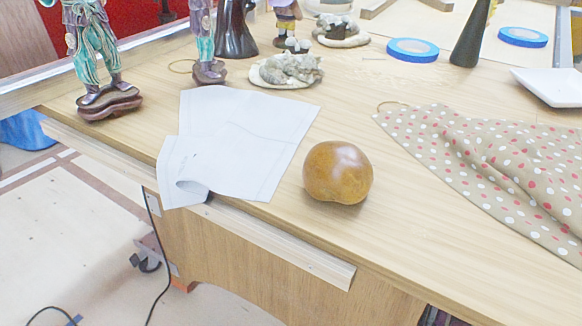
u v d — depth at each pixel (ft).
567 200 1.494
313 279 2.444
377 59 2.804
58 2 6.760
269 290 2.831
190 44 2.898
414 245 1.399
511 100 2.397
